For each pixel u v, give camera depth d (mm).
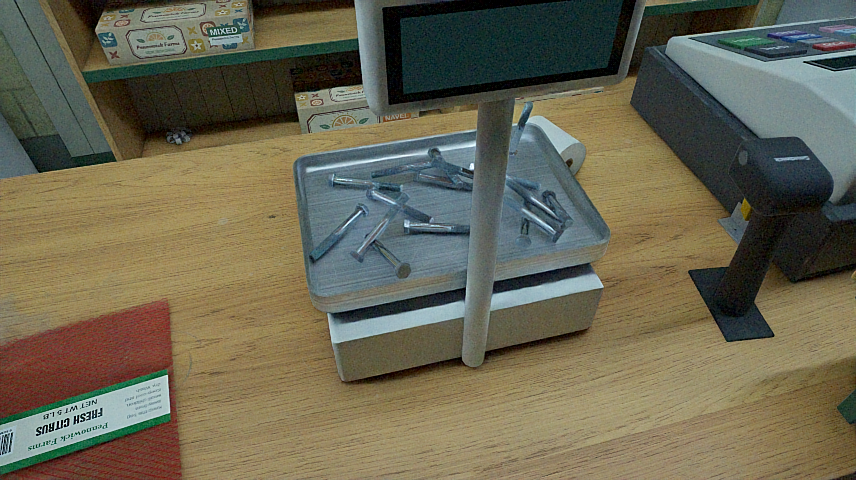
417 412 554
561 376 582
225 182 801
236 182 801
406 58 310
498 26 310
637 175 813
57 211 758
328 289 524
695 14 2430
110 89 1880
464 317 535
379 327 526
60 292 659
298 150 854
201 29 1674
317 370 587
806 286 667
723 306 631
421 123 905
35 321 629
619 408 557
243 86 2164
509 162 659
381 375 583
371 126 899
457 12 298
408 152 670
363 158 660
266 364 592
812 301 651
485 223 429
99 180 805
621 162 835
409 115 2079
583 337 616
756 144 544
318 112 1969
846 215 601
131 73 1693
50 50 1893
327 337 616
